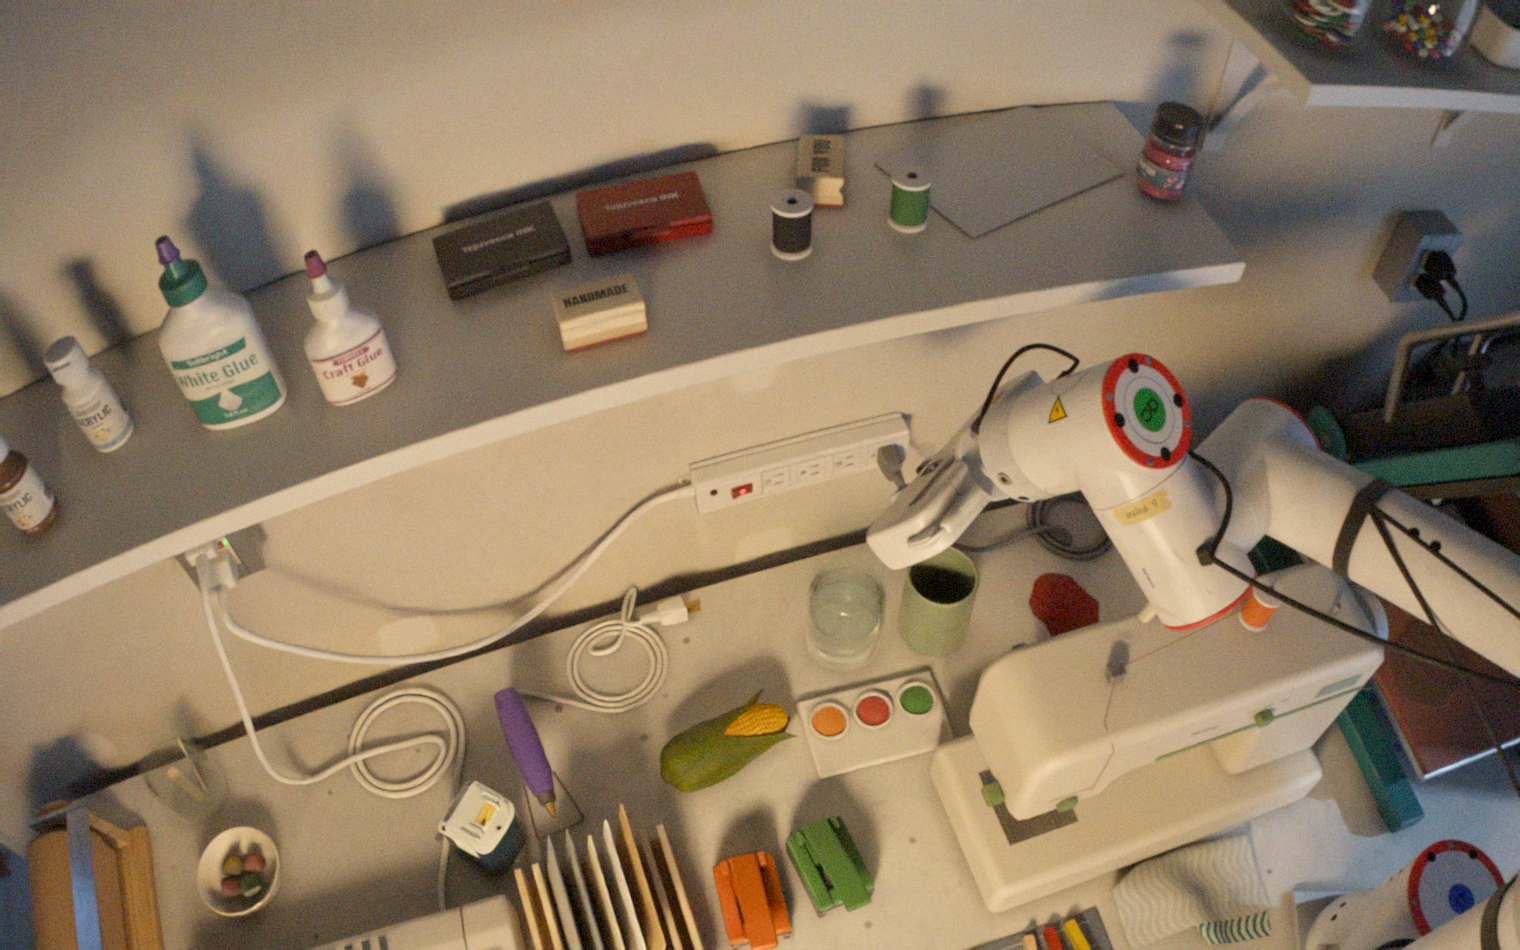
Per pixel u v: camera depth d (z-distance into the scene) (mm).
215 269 752
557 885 1129
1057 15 766
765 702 1290
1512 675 1204
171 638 1123
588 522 1214
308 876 1221
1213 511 767
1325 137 949
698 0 685
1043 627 1324
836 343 764
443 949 1113
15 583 692
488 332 755
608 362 743
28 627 1010
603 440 1104
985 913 1207
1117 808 1169
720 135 809
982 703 1031
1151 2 765
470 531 1159
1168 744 1003
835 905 1187
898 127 838
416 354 750
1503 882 981
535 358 745
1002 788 1054
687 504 1242
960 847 1232
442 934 1122
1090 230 795
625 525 1210
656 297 764
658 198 778
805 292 765
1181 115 744
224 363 672
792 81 777
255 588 1109
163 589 1052
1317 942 1155
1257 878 1216
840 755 1259
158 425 736
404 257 788
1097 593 1341
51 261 673
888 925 1203
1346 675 1007
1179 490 751
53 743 1192
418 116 702
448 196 779
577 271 776
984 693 1017
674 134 795
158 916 1198
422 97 688
